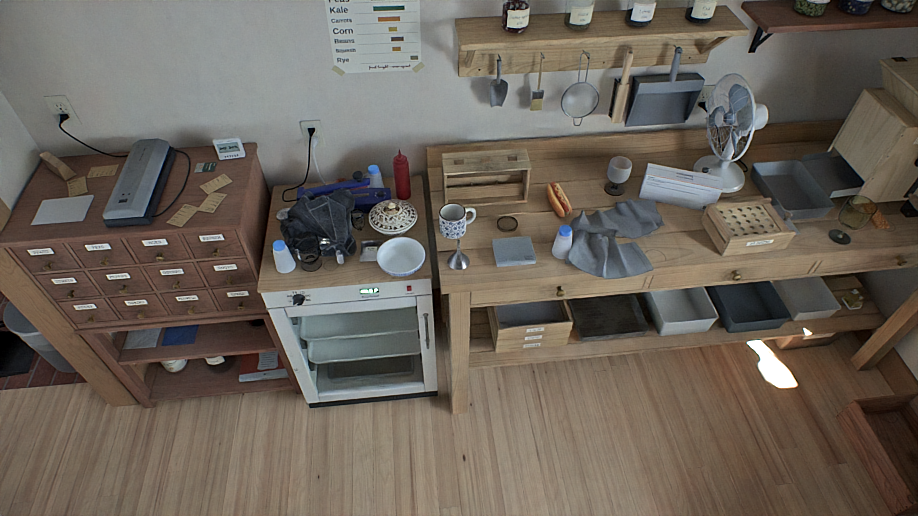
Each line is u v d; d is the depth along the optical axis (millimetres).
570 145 2121
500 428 2402
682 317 2455
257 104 1900
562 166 2137
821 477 2254
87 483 2248
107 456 2322
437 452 2333
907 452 2306
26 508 2182
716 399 2485
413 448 2345
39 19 1617
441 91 1940
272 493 2224
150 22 1661
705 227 1911
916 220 1941
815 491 2217
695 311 2476
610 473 2272
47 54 1695
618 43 1856
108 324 2014
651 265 1805
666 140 2152
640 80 1924
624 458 2313
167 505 2192
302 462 2306
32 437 2375
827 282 2585
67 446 2350
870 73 2071
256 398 2497
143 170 1772
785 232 1793
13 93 1773
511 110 2028
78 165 1902
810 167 2011
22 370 2589
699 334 2400
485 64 1862
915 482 2224
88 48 1696
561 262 1819
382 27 1750
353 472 2279
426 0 1704
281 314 1915
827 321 2441
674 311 2477
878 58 2026
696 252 1845
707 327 2376
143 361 2204
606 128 2132
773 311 2452
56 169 1828
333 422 2431
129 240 1726
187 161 1912
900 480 2099
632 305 2496
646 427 2401
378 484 2247
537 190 2048
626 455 2321
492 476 2267
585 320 2447
